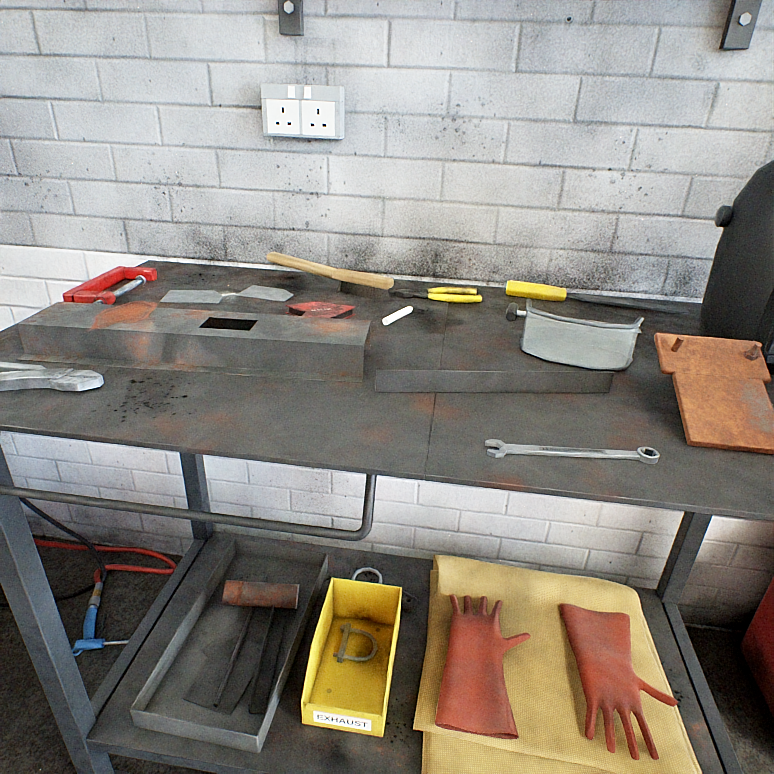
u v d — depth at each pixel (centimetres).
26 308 131.5
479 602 124.5
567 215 104.9
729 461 57.7
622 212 103.3
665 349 67.7
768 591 127.6
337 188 108.7
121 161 112.3
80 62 104.8
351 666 110.7
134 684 106.0
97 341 72.5
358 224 111.3
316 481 142.8
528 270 110.7
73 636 137.5
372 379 71.5
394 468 54.4
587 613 121.5
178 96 105.1
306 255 115.8
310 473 141.9
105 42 102.6
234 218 114.4
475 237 109.2
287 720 101.0
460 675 104.9
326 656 112.5
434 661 109.9
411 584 130.6
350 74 99.3
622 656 110.3
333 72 99.6
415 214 108.8
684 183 99.6
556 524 138.2
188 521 156.0
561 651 114.3
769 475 55.8
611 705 100.4
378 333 85.7
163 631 116.6
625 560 140.2
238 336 71.1
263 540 141.7
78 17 101.4
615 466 56.2
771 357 71.6
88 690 125.3
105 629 139.7
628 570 141.6
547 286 102.7
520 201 105.0
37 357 73.3
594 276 109.4
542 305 100.8
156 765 111.9
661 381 74.3
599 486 53.1
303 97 98.5
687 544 120.8
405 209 108.7
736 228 78.3
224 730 94.2
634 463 56.8
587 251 107.4
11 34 104.3
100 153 112.2
